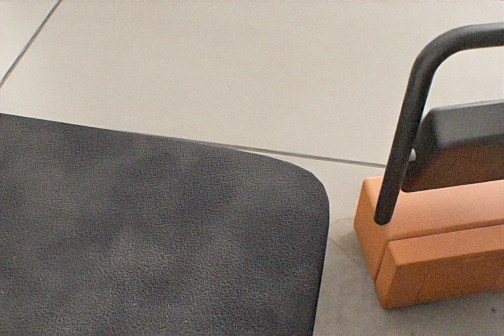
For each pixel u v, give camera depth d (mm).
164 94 598
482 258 399
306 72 621
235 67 627
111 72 622
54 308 401
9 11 699
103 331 391
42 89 604
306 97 595
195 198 466
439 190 433
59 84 609
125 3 709
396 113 579
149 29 674
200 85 608
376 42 656
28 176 480
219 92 600
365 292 447
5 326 391
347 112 580
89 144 506
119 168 487
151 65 630
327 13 694
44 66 629
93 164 489
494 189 433
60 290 411
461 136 332
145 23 681
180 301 408
